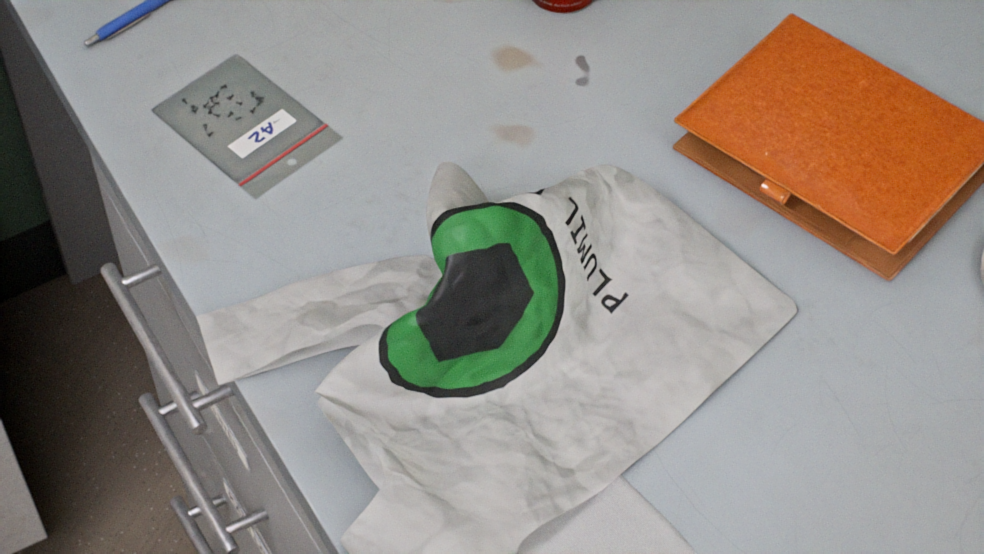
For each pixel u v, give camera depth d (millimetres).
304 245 1400
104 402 2299
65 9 1554
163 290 1596
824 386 1312
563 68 1496
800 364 1323
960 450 1277
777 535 1243
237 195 1430
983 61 1487
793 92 1430
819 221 1388
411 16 1535
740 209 1406
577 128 1458
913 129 1405
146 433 2271
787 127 1409
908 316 1344
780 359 1326
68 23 1544
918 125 1407
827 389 1310
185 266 1392
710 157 1431
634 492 1266
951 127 1405
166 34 1533
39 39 1535
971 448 1277
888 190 1371
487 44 1514
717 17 1524
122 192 1437
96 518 2203
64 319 2376
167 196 1432
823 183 1377
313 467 1286
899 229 1350
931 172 1380
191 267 1391
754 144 1401
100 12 1551
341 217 1414
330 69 1503
